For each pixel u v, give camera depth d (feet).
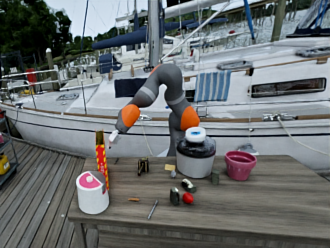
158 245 4.830
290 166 3.670
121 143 10.619
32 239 6.614
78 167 10.197
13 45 116.934
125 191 3.845
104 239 5.243
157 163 4.503
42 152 12.595
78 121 11.709
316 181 3.252
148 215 3.228
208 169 3.725
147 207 3.384
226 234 2.790
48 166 10.843
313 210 2.801
